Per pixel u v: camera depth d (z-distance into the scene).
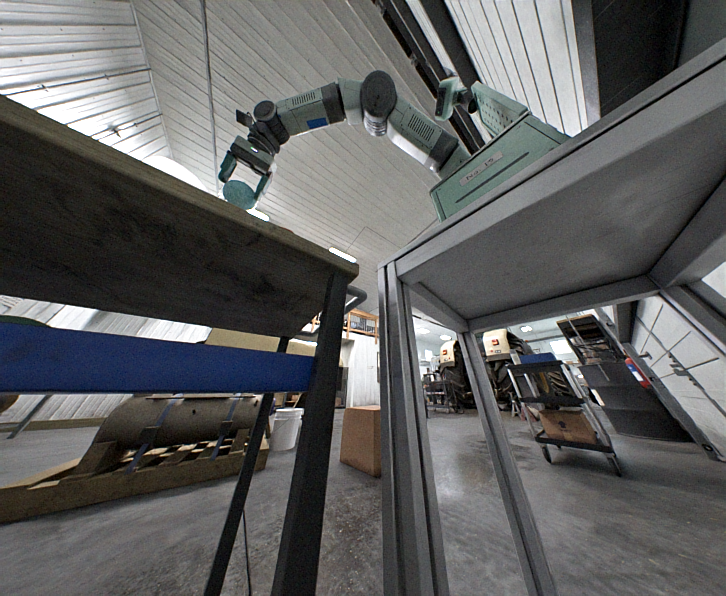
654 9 0.228
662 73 0.269
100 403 3.330
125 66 2.662
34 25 1.818
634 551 0.613
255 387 0.187
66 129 0.149
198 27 2.646
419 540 0.129
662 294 0.308
